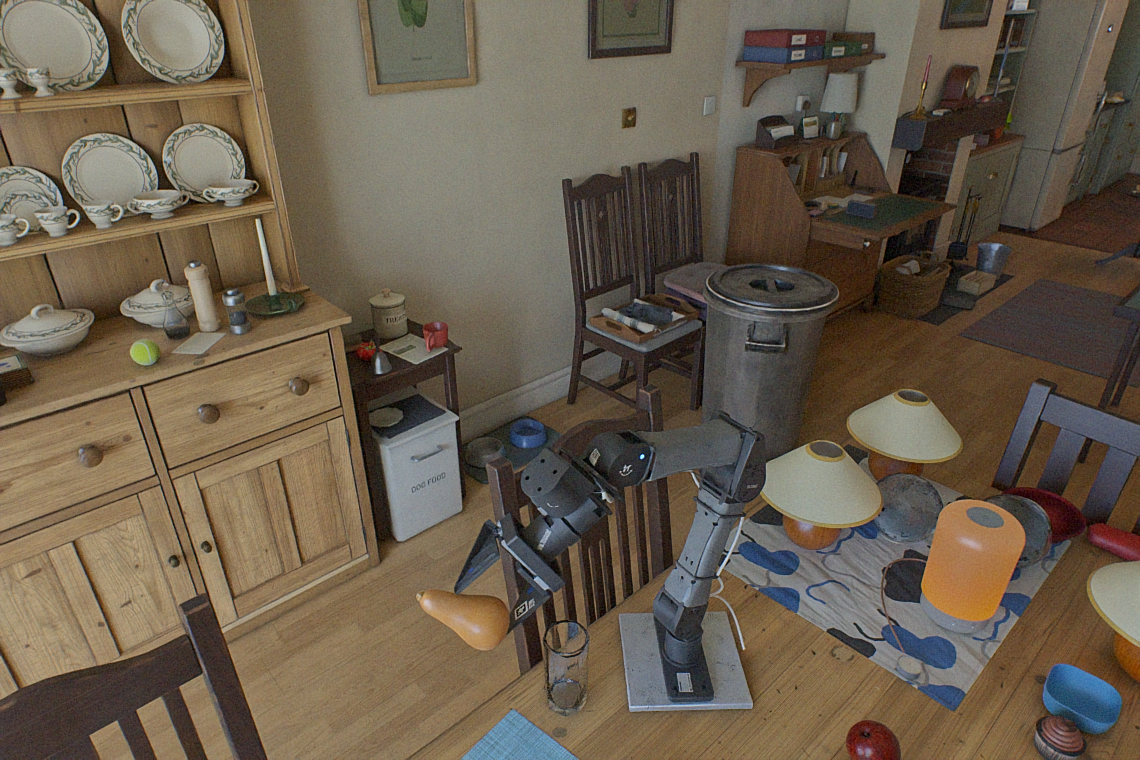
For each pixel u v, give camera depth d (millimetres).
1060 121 5711
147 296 1998
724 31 3545
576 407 3549
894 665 1249
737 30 3609
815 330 2856
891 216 3808
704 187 3868
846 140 4142
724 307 2836
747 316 2779
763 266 3140
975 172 5371
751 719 1158
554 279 3338
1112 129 7069
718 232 4100
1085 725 1115
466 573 923
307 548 2347
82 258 2001
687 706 1167
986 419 3438
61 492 1771
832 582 1427
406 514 2628
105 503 1849
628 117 3284
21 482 1703
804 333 2823
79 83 1816
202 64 1990
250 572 2231
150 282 2139
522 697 1195
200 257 2211
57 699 833
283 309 2135
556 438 3293
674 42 3336
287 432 2135
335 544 2419
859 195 4202
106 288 2066
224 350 1904
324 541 2384
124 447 1835
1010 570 1229
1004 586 1250
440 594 892
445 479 2702
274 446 2124
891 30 4069
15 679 1861
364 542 2487
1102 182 7292
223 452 2020
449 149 2721
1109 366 3915
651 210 3637
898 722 1152
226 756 1919
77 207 1952
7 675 1832
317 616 2353
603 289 3366
